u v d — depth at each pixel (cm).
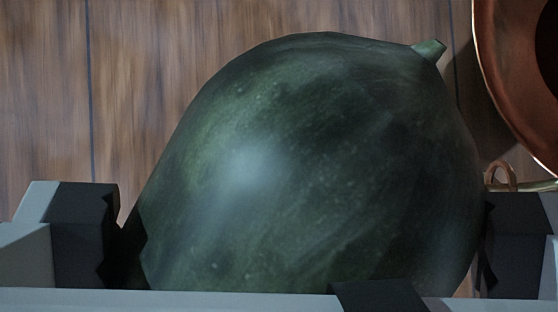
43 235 17.1
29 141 50.3
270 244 16.1
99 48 51.4
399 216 15.9
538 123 53.1
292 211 16.0
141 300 13.7
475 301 13.9
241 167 16.4
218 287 16.6
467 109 54.0
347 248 15.9
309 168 15.9
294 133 16.1
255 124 16.5
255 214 16.2
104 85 51.2
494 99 48.7
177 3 52.4
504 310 13.6
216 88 17.4
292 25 53.1
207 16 52.5
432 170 16.2
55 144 50.5
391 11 54.1
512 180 32.5
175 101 51.7
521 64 53.8
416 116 16.5
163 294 13.9
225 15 52.7
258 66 17.1
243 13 52.8
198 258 16.7
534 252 17.3
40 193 18.1
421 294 16.6
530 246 17.2
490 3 53.0
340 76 16.5
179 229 17.1
